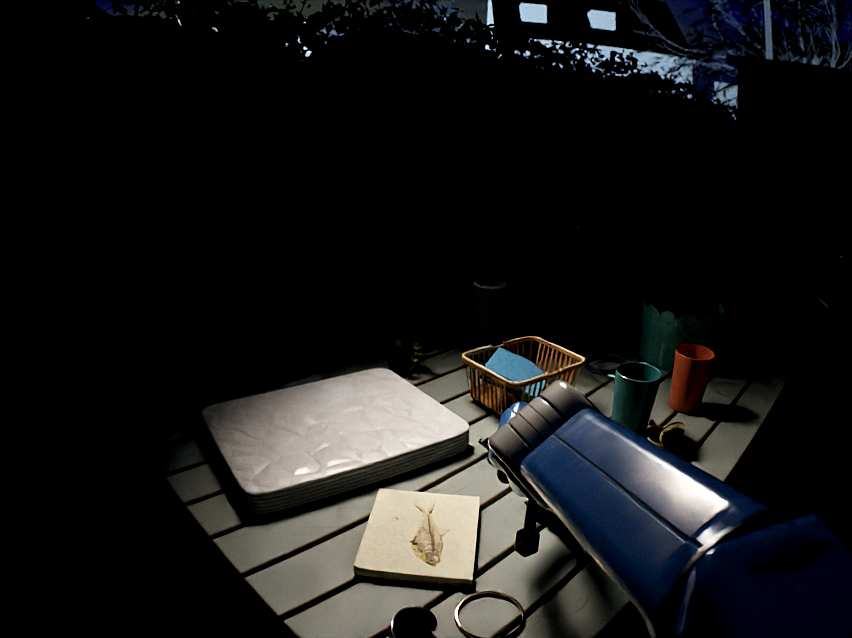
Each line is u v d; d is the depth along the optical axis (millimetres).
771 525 156
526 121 3554
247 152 2353
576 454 299
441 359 1129
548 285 1200
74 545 1418
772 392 949
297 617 495
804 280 3969
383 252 1783
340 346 2995
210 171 2251
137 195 1940
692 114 5591
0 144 1606
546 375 869
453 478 744
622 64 4592
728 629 126
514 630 478
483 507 691
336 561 582
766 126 3953
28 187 1727
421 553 583
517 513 668
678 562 169
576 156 3885
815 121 4475
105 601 1227
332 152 2613
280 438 767
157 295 1315
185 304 1357
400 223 2807
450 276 3392
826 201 3535
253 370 1486
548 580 549
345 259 1671
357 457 729
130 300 1274
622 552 202
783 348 3018
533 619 495
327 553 594
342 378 958
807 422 1858
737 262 1625
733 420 860
